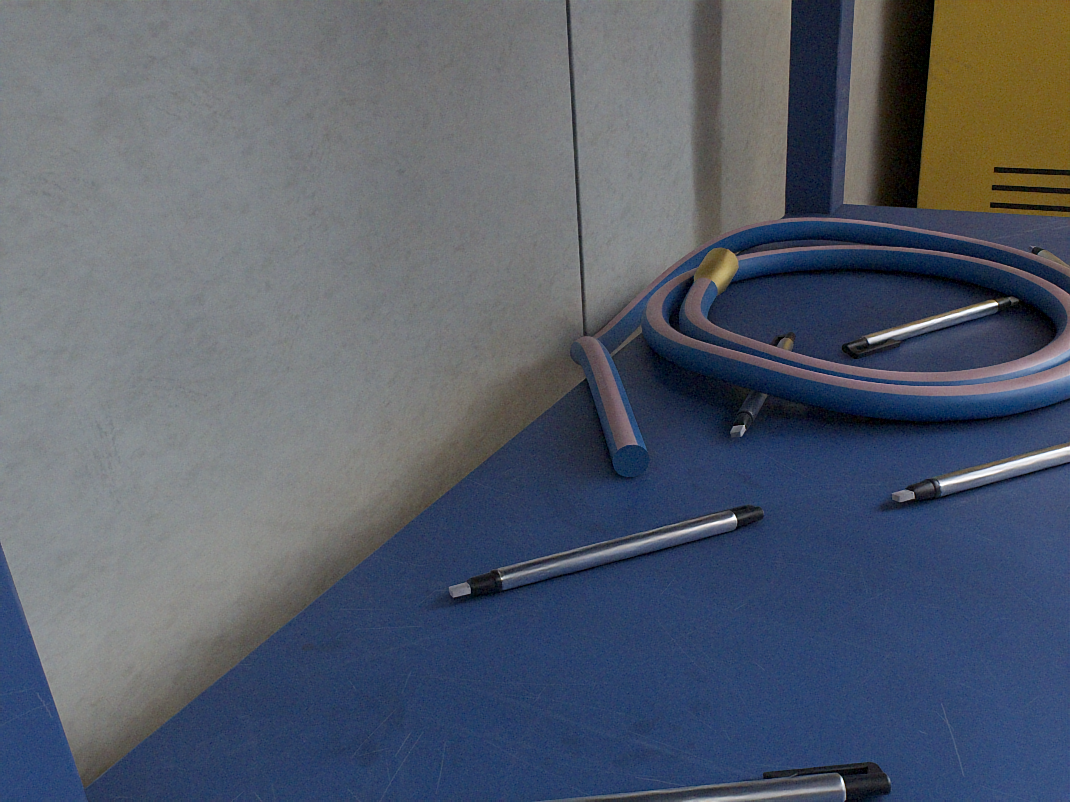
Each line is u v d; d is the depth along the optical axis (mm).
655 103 674
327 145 409
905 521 373
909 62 1342
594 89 598
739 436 436
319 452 434
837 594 336
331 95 407
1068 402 450
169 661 378
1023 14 1071
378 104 433
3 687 218
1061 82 1078
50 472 323
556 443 450
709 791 254
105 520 344
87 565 340
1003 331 529
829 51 714
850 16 721
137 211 336
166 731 299
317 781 277
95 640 348
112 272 331
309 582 441
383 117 437
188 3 341
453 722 294
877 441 430
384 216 447
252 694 311
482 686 307
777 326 559
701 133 752
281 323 402
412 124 455
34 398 314
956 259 598
